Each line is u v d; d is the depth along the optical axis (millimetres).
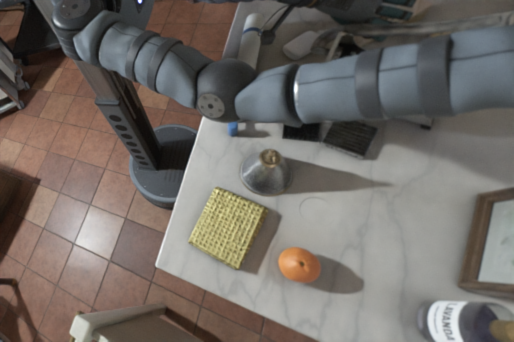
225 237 545
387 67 223
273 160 504
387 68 223
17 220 1934
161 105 1884
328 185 533
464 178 459
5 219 1979
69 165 1966
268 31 597
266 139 616
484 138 470
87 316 632
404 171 496
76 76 2339
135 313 890
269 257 521
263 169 528
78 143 2021
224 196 578
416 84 210
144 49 393
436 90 202
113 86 911
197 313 1299
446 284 416
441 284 418
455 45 197
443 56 197
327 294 466
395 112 230
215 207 576
